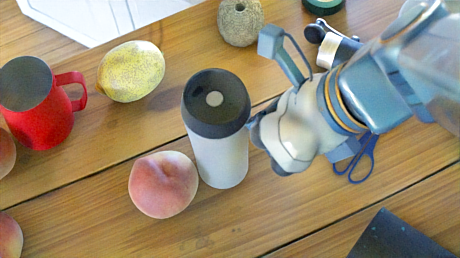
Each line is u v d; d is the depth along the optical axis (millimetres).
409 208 773
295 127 561
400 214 772
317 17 939
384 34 488
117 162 904
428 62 381
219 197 845
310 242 786
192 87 734
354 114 530
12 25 2020
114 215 867
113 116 940
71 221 877
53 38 1960
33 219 891
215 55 949
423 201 772
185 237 829
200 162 806
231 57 941
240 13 903
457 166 781
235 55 941
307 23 939
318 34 870
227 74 726
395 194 788
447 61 356
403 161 804
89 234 862
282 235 799
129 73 892
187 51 964
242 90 714
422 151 803
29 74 938
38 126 885
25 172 929
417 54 410
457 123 358
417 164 797
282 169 590
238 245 807
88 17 1749
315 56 910
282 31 587
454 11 865
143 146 906
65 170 916
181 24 989
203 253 813
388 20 908
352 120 530
